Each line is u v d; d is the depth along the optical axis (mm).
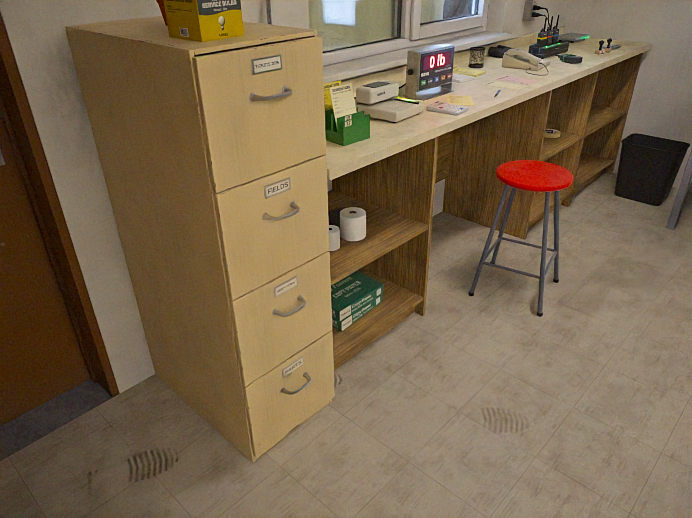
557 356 2239
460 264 2890
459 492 1692
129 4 1628
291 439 1883
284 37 1304
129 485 1732
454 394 2059
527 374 2149
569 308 2530
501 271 2822
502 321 2451
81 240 1768
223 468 1783
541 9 3527
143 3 1657
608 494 1679
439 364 2207
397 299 2429
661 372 2148
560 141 3169
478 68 2879
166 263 1660
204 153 1252
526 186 2253
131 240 1793
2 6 1399
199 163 1285
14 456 1837
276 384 1715
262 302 1537
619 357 2228
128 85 1385
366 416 1970
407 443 1861
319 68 1395
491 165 3083
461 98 2327
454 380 2125
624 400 2020
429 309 2539
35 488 1727
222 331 1564
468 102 2267
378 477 1744
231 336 1534
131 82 1368
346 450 1839
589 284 2704
